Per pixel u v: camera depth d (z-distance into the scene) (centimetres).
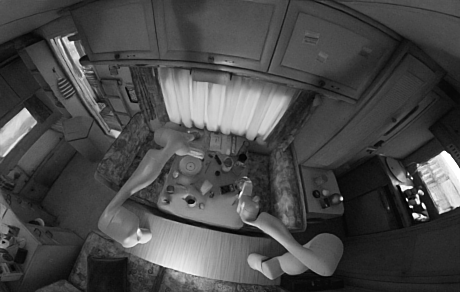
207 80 77.0
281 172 114.6
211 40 58.2
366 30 31.0
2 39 48.0
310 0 33.2
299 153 110.4
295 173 105.7
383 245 57.6
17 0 14.9
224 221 90.2
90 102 181.6
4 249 43.7
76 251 89.8
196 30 55.9
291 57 53.5
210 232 83.6
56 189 155.1
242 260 70.7
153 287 73.4
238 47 57.7
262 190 129.9
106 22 57.7
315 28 40.6
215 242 79.1
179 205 97.7
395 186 76.3
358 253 74.7
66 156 182.8
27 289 37.4
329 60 47.6
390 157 98.4
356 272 59.1
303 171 104.6
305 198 89.2
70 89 141.7
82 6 49.9
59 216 131.1
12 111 120.2
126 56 72.9
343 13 31.3
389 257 44.6
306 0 33.9
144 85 112.7
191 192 104.9
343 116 65.1
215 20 50.6
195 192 105.0
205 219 91.3
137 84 108.9
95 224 133.6
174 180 111.3
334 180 96.7
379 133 57.1
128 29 60.1
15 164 121.0
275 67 59.1
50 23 81.2
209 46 60.7
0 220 56.7
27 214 90.6
